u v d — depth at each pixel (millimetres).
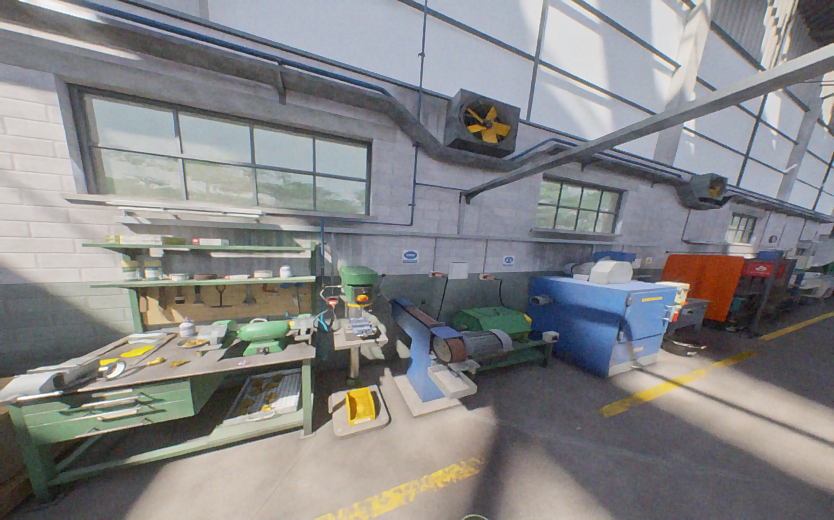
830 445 1258
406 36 1750
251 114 1409
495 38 1939
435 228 2017
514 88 2179
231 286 1513
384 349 2065
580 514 901
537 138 2235
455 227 2090
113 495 933
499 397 1609
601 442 1245
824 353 2467
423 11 1729
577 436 1282
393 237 1891
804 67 583
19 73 1066
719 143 3666
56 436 856
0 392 733
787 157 4948
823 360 2298
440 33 1836
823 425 1407
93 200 1220
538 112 2334
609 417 1436
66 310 1274
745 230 4707
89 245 1076
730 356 2344
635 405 1555
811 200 6124
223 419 1211
